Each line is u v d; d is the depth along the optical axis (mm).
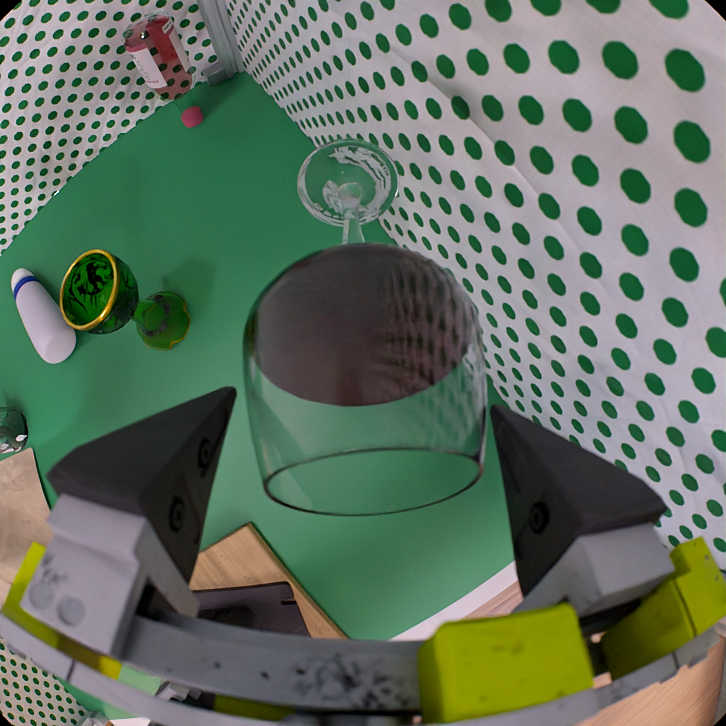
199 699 185
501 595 1155
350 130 296
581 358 210
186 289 388
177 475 70
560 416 281
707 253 86
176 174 400
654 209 100
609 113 90
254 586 344
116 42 247
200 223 395
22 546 320
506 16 90
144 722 330
